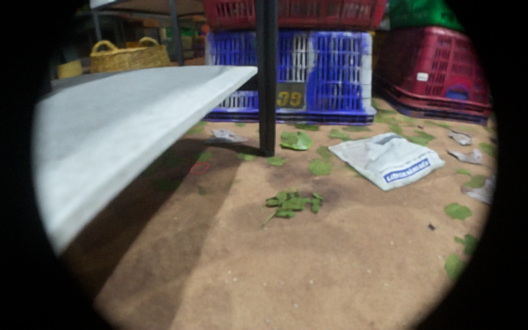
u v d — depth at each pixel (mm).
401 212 367
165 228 345
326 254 300
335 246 311
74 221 71
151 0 1758
